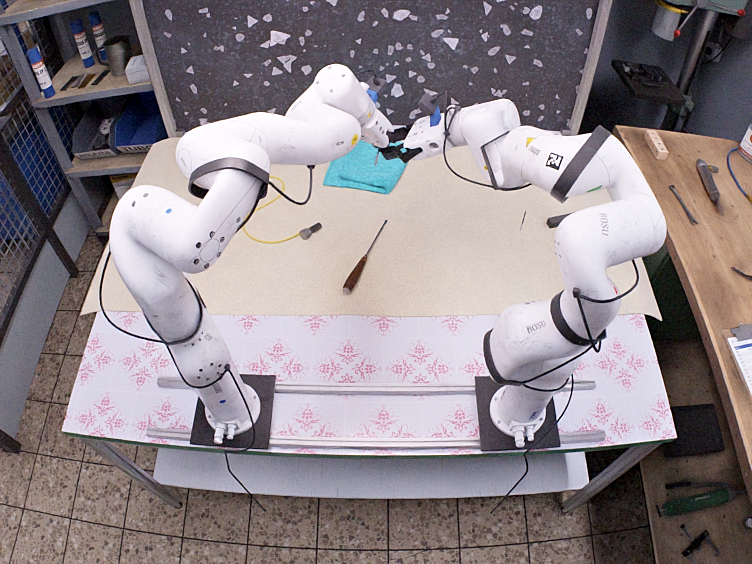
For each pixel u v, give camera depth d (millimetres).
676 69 2140
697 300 1189
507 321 772
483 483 1577
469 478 1590
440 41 1512
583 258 609
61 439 1882
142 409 1136
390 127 1048
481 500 1755
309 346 1242
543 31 1456
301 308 1307
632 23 1979
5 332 1819
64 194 2290
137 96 2241
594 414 1112
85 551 1599
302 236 1440
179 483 1579
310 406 1146
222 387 943
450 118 1001
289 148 792
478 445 1062
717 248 1299
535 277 1356
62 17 1929
